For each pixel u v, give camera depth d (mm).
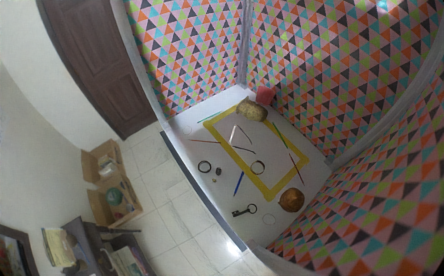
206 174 697
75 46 691
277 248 412
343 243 178
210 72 830
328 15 352
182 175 1447
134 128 1673
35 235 242
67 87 834
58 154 853
